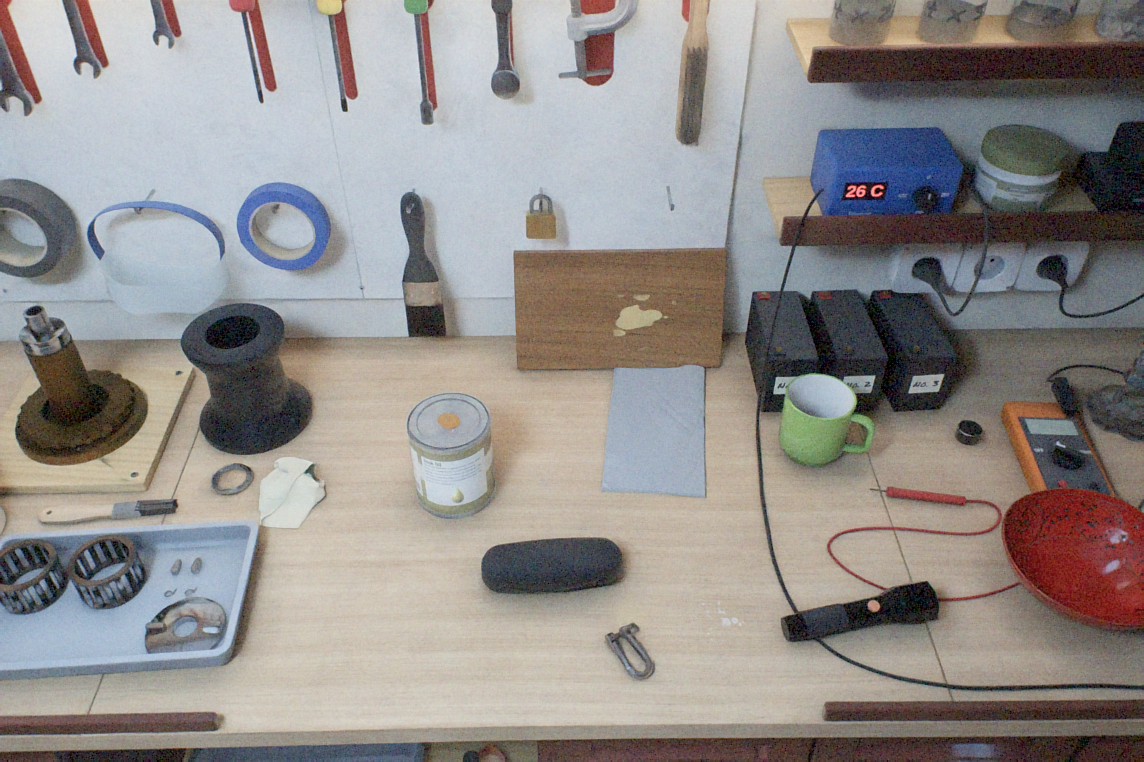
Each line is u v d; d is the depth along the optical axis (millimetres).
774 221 1218
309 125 1215
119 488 1222
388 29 1138
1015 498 1212
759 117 1230
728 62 1169
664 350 1379
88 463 1244
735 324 1446
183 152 1238
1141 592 1077
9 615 1089
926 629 1073
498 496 1216
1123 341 1436
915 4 1142
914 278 1344
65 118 1207
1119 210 1194
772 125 1238
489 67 1168
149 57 1158
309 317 1428
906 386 1295
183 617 1074
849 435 1294
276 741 1001
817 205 1230
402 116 1208
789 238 1182
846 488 1224
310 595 1109
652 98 1197
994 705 982
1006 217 1168
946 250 1314
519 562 1088
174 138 1225
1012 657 1047
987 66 1045
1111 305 1433
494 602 1099
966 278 1345
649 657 1038
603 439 1289
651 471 1243
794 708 1003
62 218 1259
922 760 1104
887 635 1067
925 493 1203
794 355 1271
